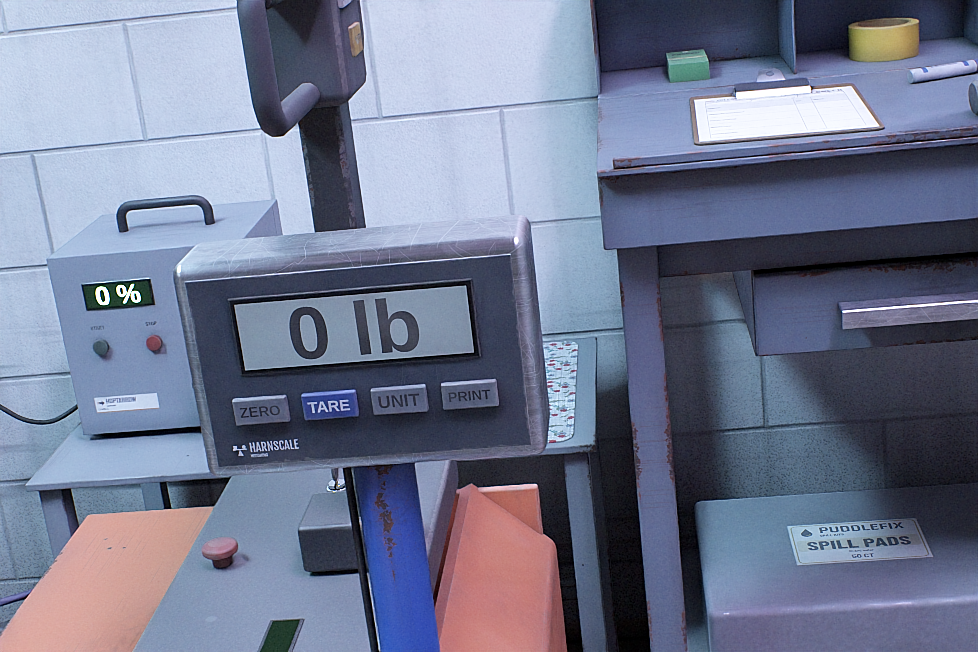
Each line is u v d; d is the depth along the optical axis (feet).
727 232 5.806
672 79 7.355
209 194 8.307
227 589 5.147
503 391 3.117
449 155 8.134
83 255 7.225
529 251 3.096
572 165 8.102
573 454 6.884
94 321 7.332
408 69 7.996
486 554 5.779
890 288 6.000
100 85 8.149
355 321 3.084
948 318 5.908
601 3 7.794
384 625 3.379
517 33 7.890
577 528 7.006
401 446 3.176
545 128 8.046
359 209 4.864
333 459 3.202
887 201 5.720
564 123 8.029
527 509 6.217
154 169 8.283
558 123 8.032
